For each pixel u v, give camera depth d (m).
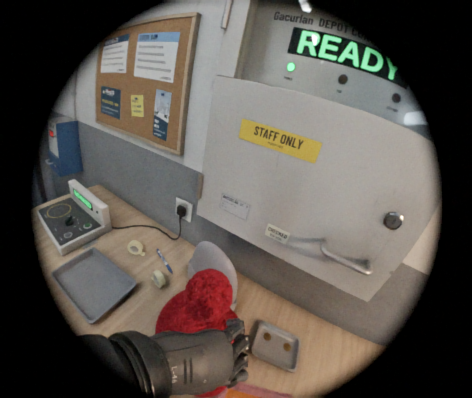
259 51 0.351
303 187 0.323
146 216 0.878
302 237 0.356
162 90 0.573
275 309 0.610
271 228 0.381
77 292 0.479
